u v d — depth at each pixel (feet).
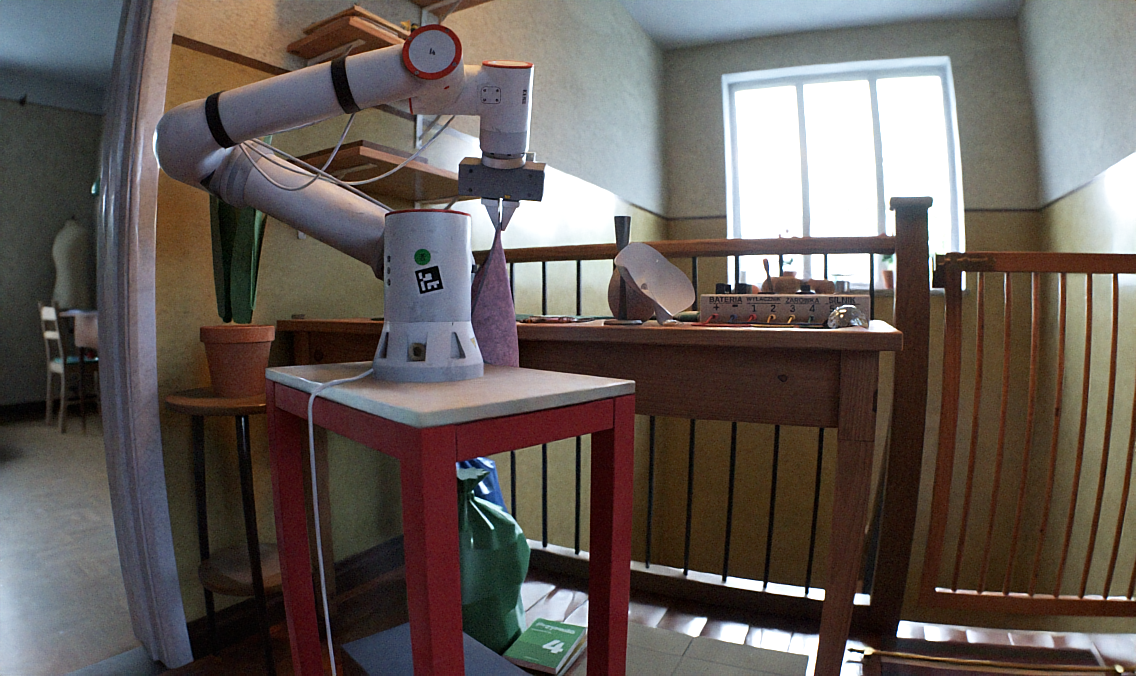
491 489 5.078
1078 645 3.206
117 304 3.399
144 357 3.420
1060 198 7.981
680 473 13.065
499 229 3.240
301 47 4.290
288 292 4.538
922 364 3.916
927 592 3.943
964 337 10.055
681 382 2.950
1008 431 9.617
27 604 3.805
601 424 2.257
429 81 2.417
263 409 3.225
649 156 11.982
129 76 3.333
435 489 1.727
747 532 12.310
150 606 3.441
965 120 9.823
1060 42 7.063
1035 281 3.556
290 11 4.340
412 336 2.375
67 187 12.316
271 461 2.751
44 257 11.902
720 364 2.849
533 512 8.035
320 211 2.806
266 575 3.448
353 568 5.052
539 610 4.768
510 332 3.158
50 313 9.994
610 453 2.324
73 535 5.381
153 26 3.291
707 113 12.490
